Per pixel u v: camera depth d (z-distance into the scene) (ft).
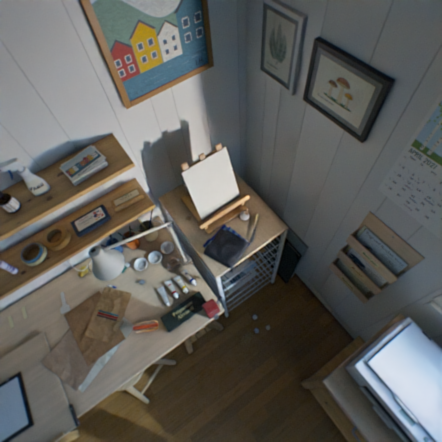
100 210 4.551
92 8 2.890
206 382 6.590
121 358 4.715
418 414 3.622
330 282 6.289
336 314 6.870
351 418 4.093
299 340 6.862
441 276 3.600
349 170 3.960
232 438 6.047
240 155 6.293
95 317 5.055
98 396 4.474
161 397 6.515
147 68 3.668
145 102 4.057
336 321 6.999
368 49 2.834
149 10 3.215
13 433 4.254
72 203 4.555
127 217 4.545
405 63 2.620
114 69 3.426
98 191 4.692
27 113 3.283
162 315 5.002
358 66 2.938
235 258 4.763
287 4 3.343
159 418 6.322
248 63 4.556
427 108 2.669
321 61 3.305
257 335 6.992
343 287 5.913
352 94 3.196
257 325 7.103
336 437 5.918
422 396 3.709
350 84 3.149
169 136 4.749
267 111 4.831
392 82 2.777
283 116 4.543
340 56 3.048
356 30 2.832
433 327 4.242
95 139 4.009
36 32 2.827
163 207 5.769
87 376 4.620
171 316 4.905
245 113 5.425
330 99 3.495
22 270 4.242
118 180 4.776
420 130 2.816
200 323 4.887
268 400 6.324
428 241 3.478
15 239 4.401
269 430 6.063
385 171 3.457
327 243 5.508
